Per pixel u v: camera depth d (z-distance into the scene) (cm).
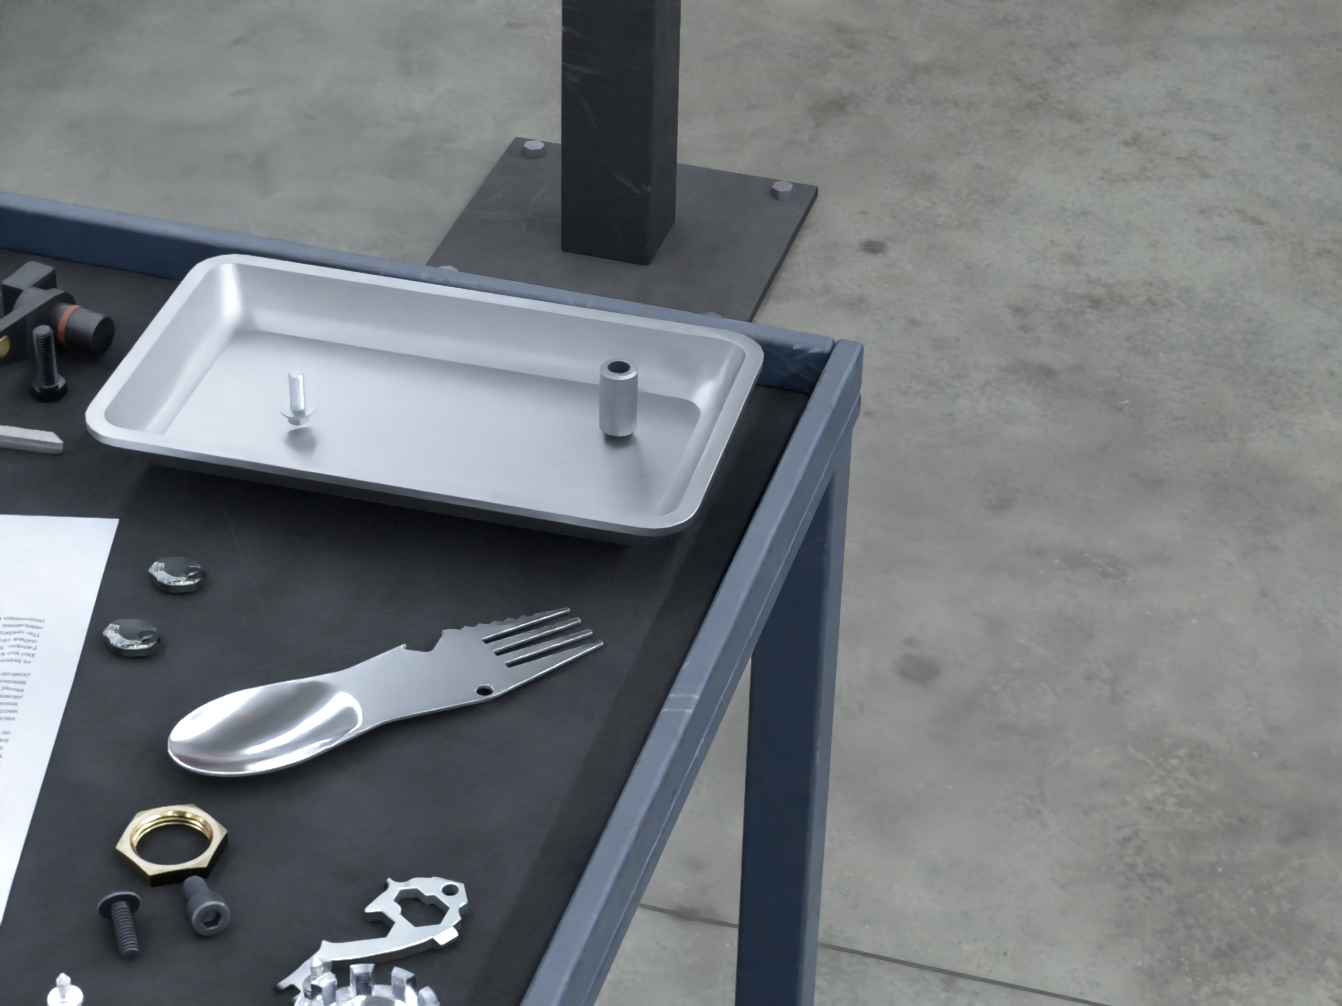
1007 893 231.3
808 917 141.4
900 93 333.3
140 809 105.9
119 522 119.3
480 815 106.0
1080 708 249.1
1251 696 250.9
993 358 291.0
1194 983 224.0
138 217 133.7
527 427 123.3
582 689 111.7
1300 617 259.6
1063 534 268.4
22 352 126.8
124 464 122.5
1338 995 223.3
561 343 126.5
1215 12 350.7
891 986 223.0
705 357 125.2
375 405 124.4
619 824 102.5
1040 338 294.0
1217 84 336.6
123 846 103.4
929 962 225.1
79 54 336.3
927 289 300.8
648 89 289.9
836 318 296.1
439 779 107.5
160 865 102.7
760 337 127.1
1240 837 236.9
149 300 132.4
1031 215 312.8
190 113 326.1
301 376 121.5
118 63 334.8
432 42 340.4
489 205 309.6
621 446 122.4
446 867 103.9
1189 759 244.3
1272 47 344.0
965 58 340.2
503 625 114.1
